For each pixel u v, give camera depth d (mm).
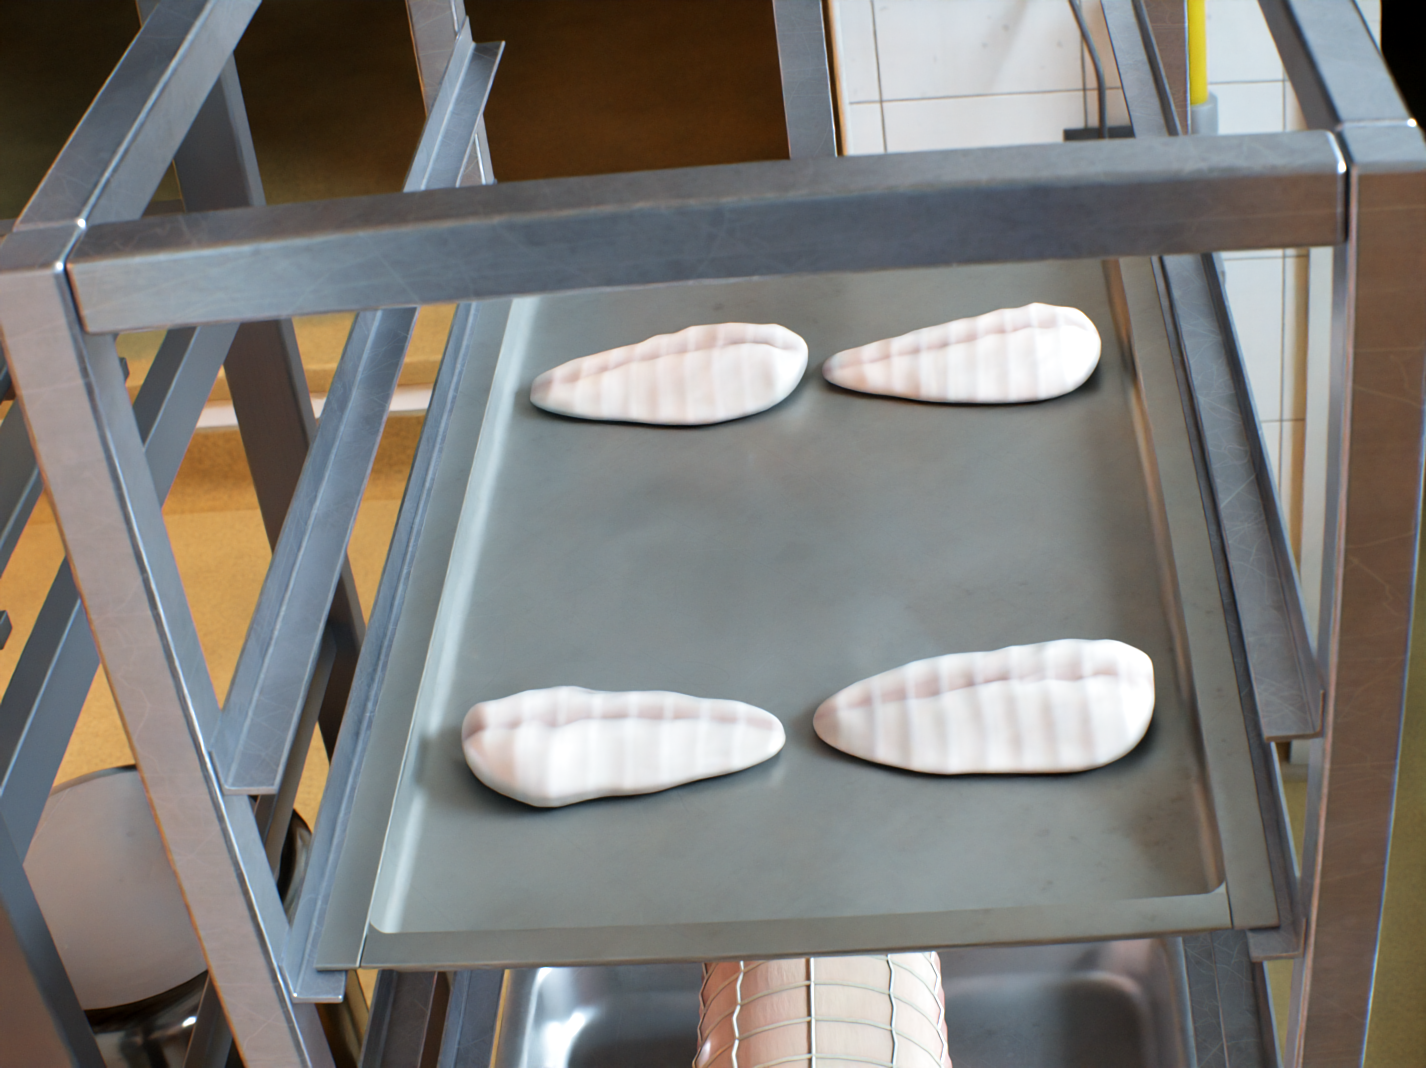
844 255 597
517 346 1137
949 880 810
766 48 3017
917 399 1058
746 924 780
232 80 1205
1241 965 865
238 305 616
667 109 2896
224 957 763
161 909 1270
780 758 874
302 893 798
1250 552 760
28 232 629
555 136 2870
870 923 773
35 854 1318
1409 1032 2369
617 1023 1128
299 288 612
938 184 585
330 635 1398
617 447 1058
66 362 628
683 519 1006
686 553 986
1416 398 610
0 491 1036
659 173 607
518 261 604
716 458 1042
